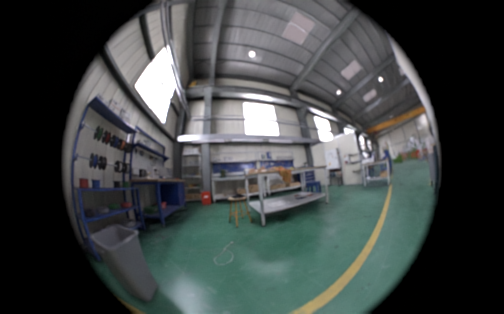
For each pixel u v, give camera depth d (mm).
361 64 2327
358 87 4151
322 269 413
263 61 4178
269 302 255
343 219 1011
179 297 197
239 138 3953
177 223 1469
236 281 456
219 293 326
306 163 5474
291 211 1906
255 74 5085
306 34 2111
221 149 4338
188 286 325
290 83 5799
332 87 5539
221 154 4310
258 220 1694
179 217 1789
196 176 3530
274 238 1056
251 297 307
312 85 5745
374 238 378
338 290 169
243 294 334
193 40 2123
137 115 1226
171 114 2932
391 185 1112
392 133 9313
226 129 4516
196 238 1071
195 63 3570
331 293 175
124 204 718
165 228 1182
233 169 4302
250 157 4632
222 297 295
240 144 4584
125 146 863
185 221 1615
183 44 1880
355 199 1498
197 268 546
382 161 1438
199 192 3578
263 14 1360
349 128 8251
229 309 203
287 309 177
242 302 266
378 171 3647
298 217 1548
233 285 414
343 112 8188
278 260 665
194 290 305
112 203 591
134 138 1210
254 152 4670
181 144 3738
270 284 410
